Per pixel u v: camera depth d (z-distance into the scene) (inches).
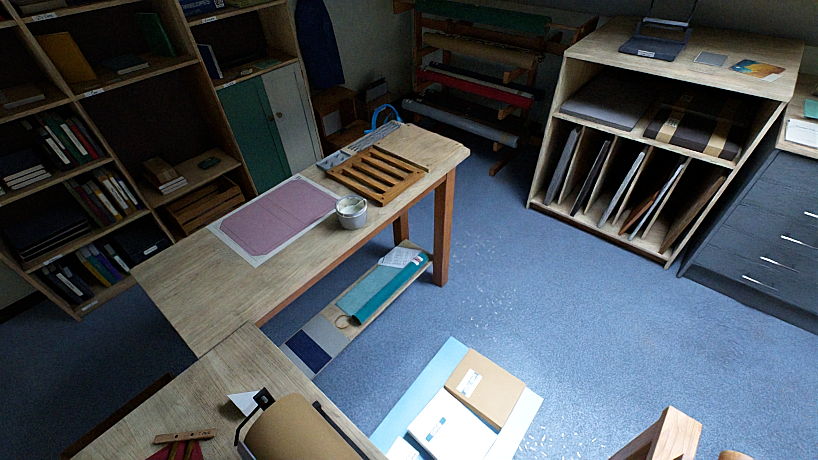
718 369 66.57
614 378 65.99
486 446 53.85
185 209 97.21
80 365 71.11
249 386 32.14
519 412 59.00
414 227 96.23
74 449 44.87
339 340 64.26
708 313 74.96
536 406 59.59
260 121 90.29
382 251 90.38
